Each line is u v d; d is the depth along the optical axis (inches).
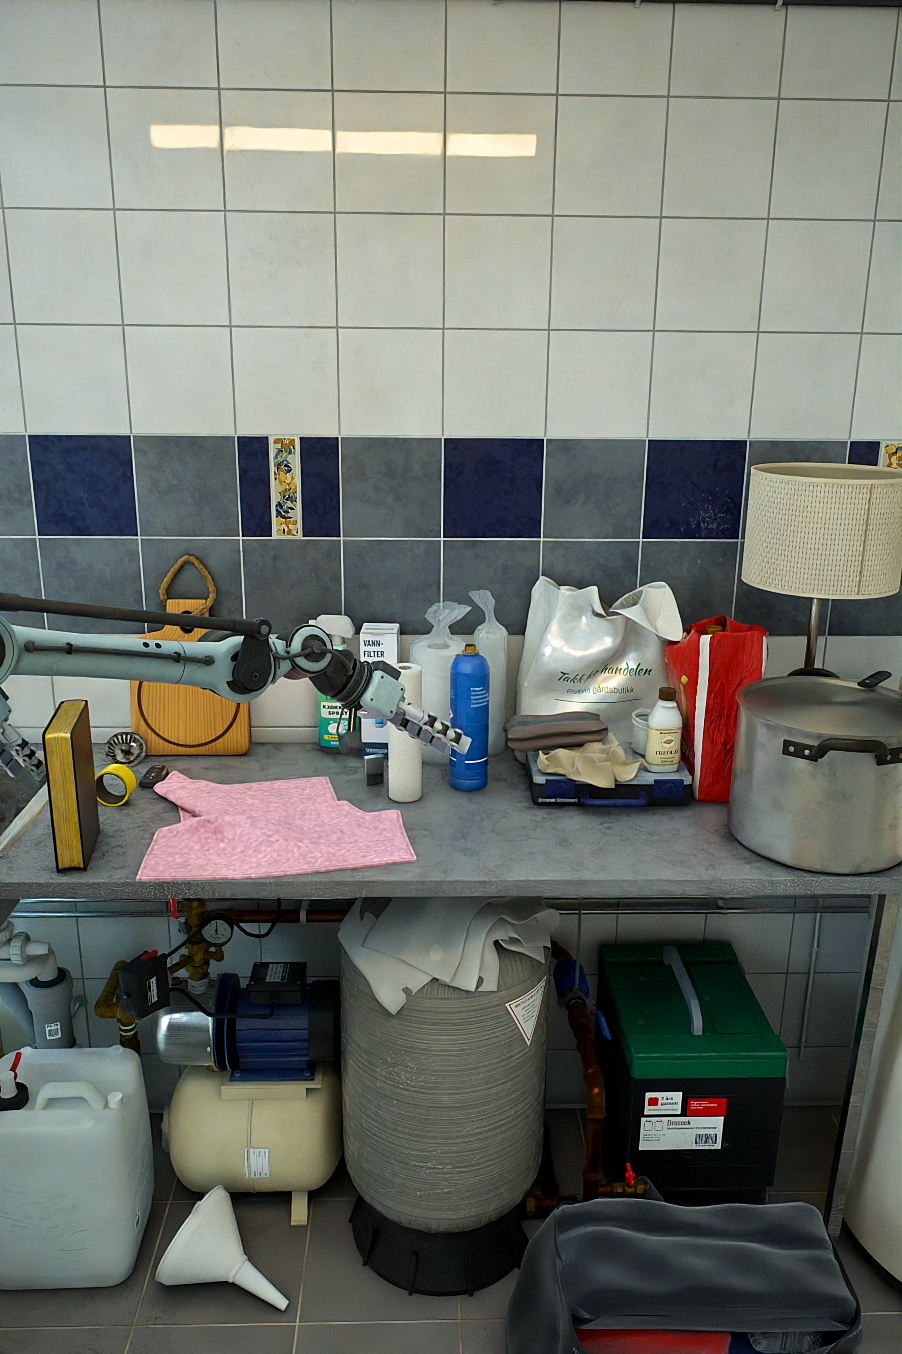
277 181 76.20
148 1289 80.26
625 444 82.34
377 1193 78.47
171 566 84.07
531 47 74.19
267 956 94.50
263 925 93.59
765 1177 83.14
